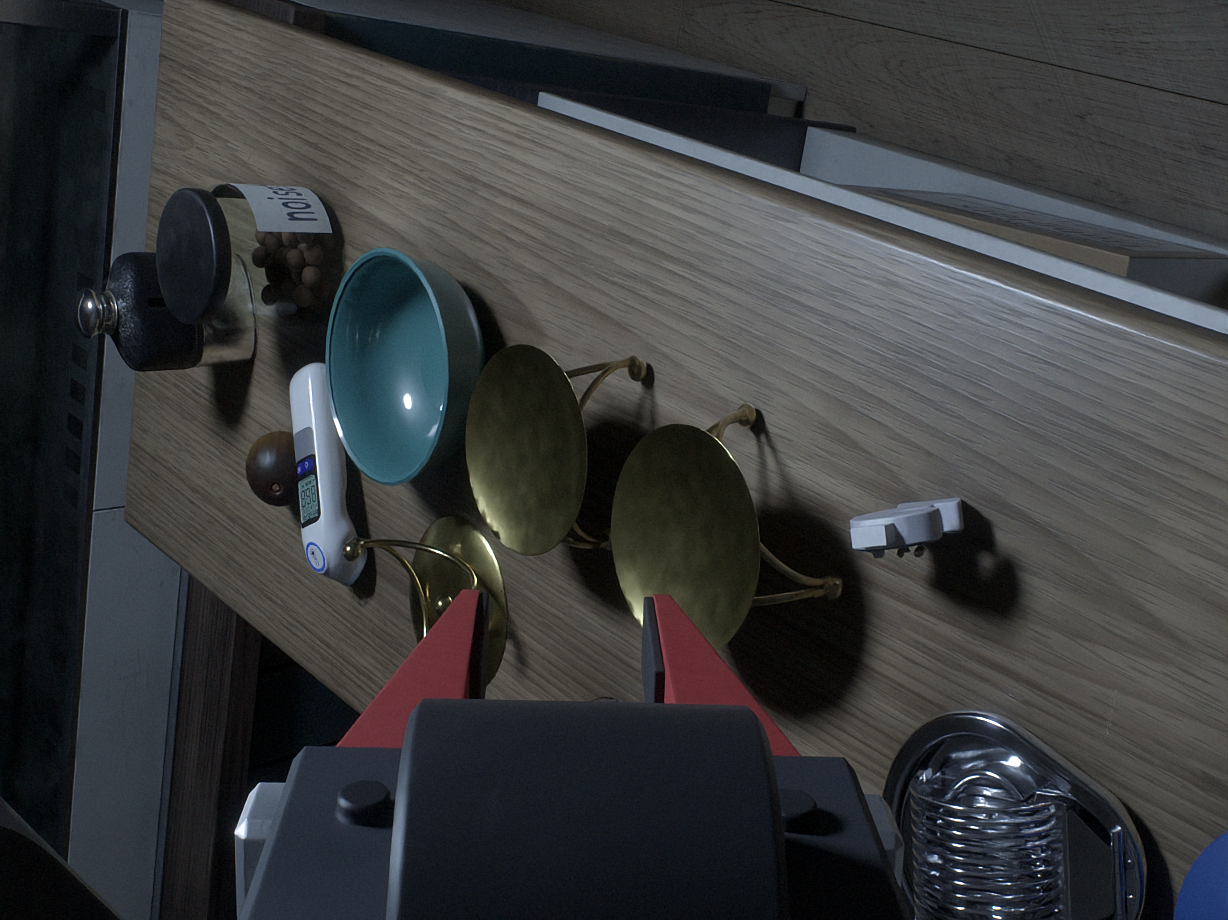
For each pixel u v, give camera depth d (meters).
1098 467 0.674
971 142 1.849
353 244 1.047
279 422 1.127
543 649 0.939
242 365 1.157
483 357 0.929
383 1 1.714
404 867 0.123
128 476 1.294
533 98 1.507
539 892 0.122
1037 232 1.369
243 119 1.133
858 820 0.164
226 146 1.151
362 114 1.030
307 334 1.094
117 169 1.350
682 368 0.842
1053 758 0.682
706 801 0.128
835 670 0.783
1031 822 0.667
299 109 1.081
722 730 0.136
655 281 0.852
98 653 1.475
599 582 0.900
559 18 2.332
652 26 2.200
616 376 0.879
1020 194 1.681
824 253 0.770
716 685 0.242
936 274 0.725
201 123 1.174
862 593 0.768
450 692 0.234
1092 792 0.668
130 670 1.509
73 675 1.461
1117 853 0.656
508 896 0.122
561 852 0.124
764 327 0.800
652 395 0.860
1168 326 0.652
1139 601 0.665
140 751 1.547
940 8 1.867
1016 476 0.703
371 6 1.572
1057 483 0.688
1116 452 0.668
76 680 1.464
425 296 0.978
